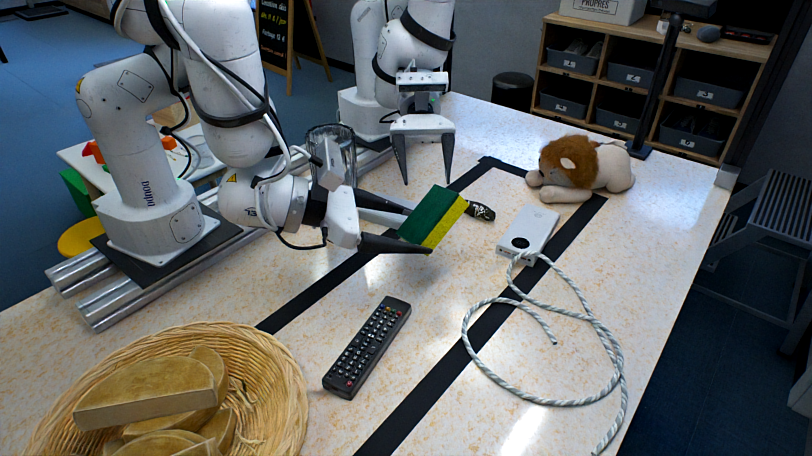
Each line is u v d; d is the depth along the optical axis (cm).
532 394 60.8
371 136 107.5
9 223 226.0
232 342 62.8
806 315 153.7
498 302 73.6
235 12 46.6
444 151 80.4
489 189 99.3
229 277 78.0
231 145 53.2
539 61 238.5
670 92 211.8
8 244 213.5
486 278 77.9
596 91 227.8
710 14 88.6
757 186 183.3
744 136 97.3
